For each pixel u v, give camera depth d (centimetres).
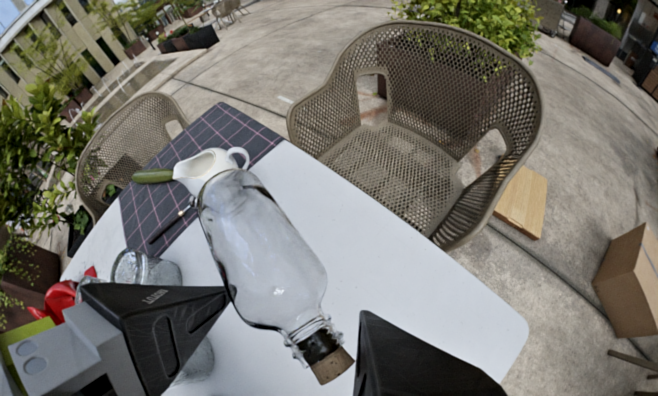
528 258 75.8
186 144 45.6
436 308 20.6
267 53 244.2
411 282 22.7
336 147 73.1
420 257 23.8
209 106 201.5
